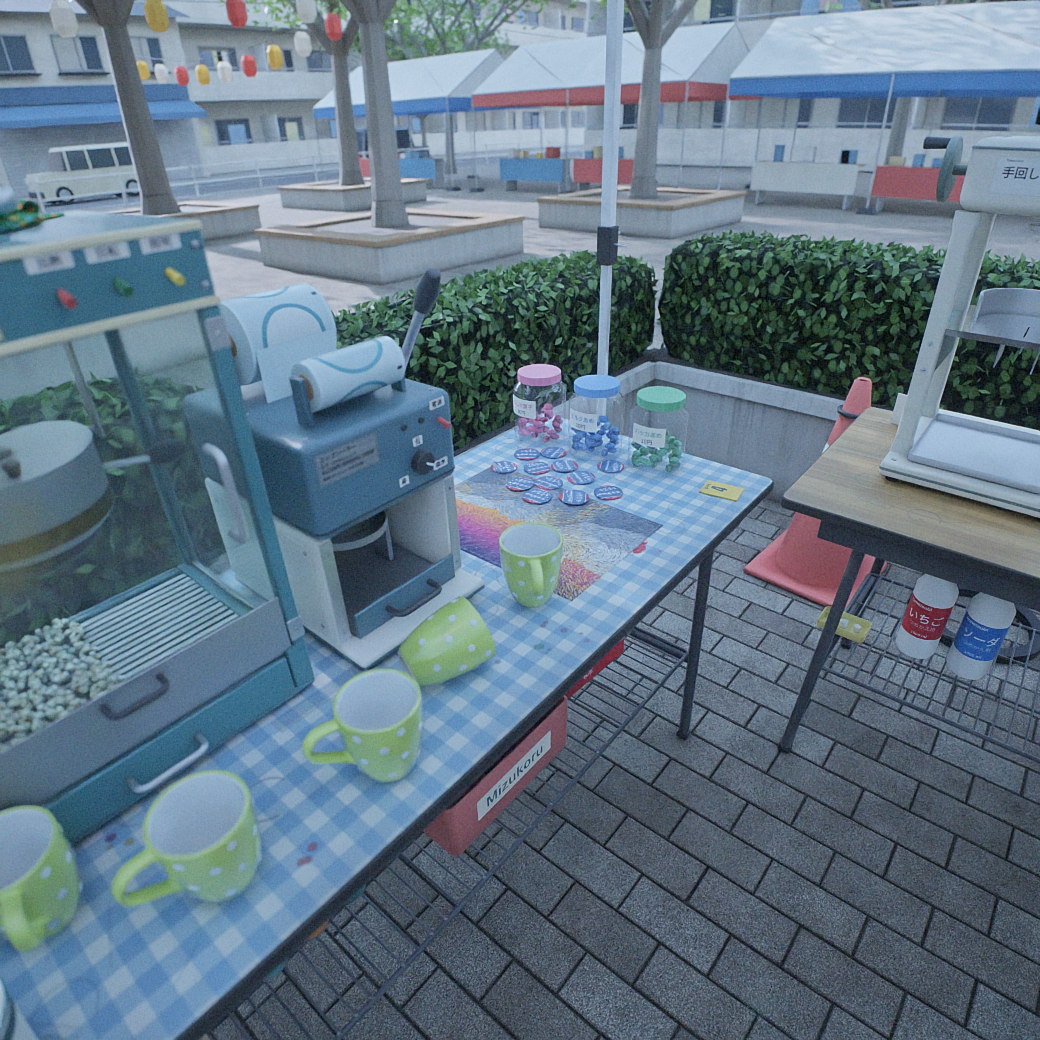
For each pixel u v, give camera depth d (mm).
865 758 1576
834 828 1422
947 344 1298
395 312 1967
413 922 1284
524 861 1386
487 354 2034
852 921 1250
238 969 575
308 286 893
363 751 685
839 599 1331
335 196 12596
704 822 1449
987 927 1223
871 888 1303
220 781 635
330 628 889
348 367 779
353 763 716
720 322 2527
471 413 2059
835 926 1243
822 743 1619
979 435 1379
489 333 2006
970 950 1189
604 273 1808
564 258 2568
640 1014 1130
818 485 1306
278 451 767
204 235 9849
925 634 1424
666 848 1400
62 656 783
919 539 1131
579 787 1539
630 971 1192
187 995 556
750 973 1180
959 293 1334
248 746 792
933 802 1463
